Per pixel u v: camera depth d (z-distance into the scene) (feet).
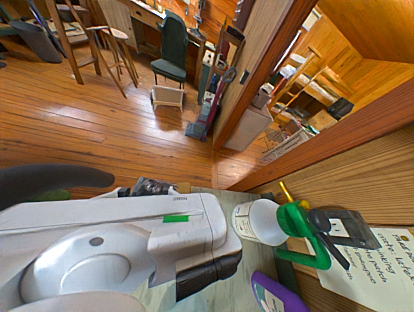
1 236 0.184
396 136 0.635
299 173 1.162
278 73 8.955
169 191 0.499
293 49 8.029
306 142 1.104
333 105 8.842
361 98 8.113
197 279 0.192
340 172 0.847
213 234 0.257
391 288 0.549
